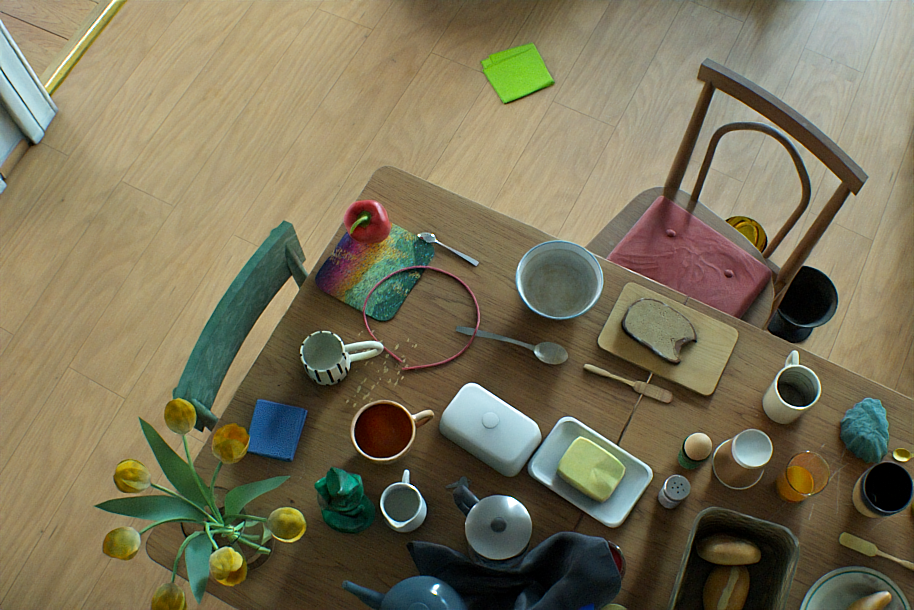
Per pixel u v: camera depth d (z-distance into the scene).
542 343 1.819
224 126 2.897
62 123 2.921
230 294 1.768
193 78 2.965
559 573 1.612
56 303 2.699
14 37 3.055
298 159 2.848
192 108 2.924
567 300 1.844
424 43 2.989
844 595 1.636
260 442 1.749
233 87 2.948
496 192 2.793
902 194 2.768
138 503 1.396
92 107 2.939
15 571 2.422
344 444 1.766
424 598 1.480
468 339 1.834
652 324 1.814
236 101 2.929
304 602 1.663
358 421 1.729
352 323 1.850
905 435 1.744
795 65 2.938
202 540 1.433
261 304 1.892
